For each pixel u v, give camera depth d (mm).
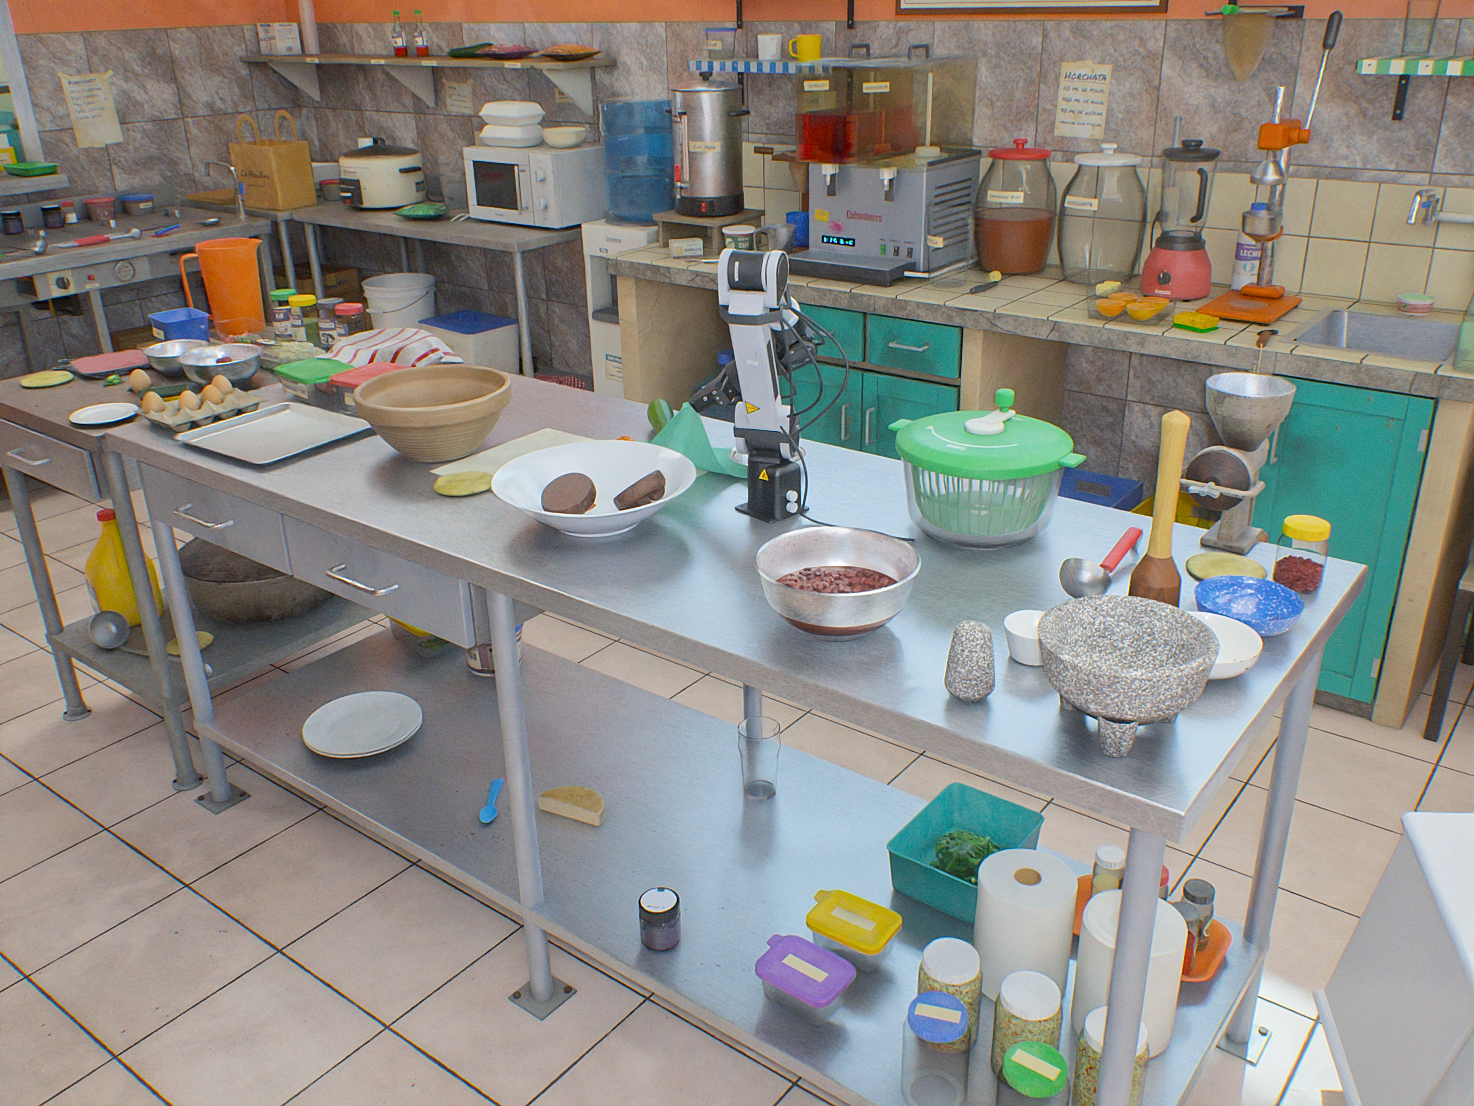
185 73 5367
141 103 5251
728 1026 1968
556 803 2457
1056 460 1850
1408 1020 1779
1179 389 3725
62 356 5235
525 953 2429
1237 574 1800
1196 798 1331
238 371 2828
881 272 3559
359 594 2162
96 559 3139
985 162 3842
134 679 2955
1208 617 1623
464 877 2317
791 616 1626
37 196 5015
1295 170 3335
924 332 3490
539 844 2382
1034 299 3413
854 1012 1976
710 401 2200
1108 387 3859
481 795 2532
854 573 1741
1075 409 3950
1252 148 3381
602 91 4692
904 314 3495
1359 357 2832
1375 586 2964
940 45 3823
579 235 4583
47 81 4946
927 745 1486
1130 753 1408
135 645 3110
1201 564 1830
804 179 4009
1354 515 2946
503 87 4994
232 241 3314
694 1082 2134
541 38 4788
